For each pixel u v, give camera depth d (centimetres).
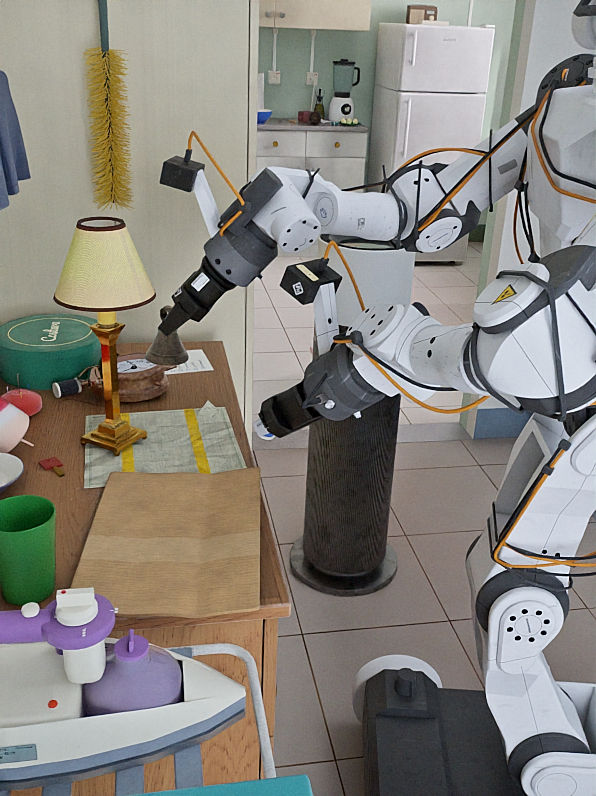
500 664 127.4
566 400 75.5
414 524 259.7
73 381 137.1
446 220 124.1
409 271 197.0
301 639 209.4
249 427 178.8
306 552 232.9
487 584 126.4
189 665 74.8
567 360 73.4
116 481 111.3
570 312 73.2
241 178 156.2
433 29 476.9
